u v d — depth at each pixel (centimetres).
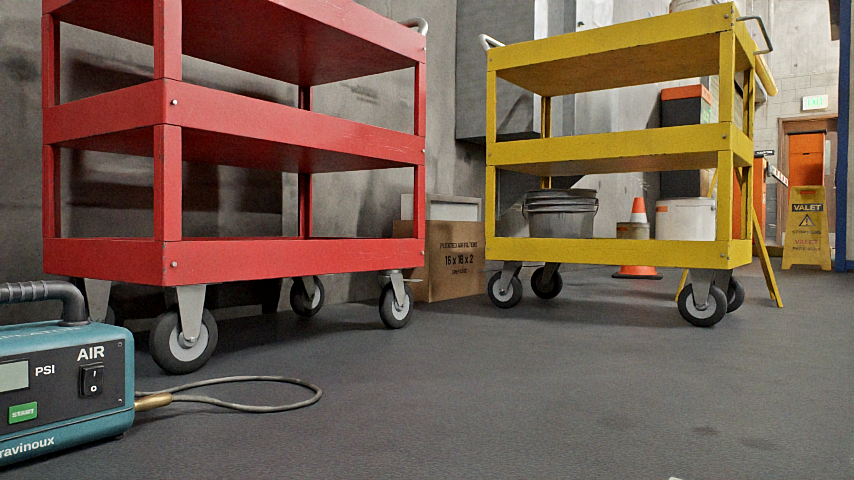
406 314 157.6
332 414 83.1
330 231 202.8
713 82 767.9
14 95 125.1
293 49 142.9
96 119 108.7
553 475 62.9
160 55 96.1
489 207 194.9
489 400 90.5
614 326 162.2
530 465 65.5
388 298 151.1
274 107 114.2
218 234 166.4
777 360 120.5
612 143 171.0
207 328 111.4
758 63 770.8
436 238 215.9
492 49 193.6
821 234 418.1
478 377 104.7
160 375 104.3
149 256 98.7
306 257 121.7
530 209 200.1
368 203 218.7
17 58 125.5
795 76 970.4
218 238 155.9
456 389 96.7
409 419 81.1
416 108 153.3
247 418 81.0
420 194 154.0
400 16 232.4
